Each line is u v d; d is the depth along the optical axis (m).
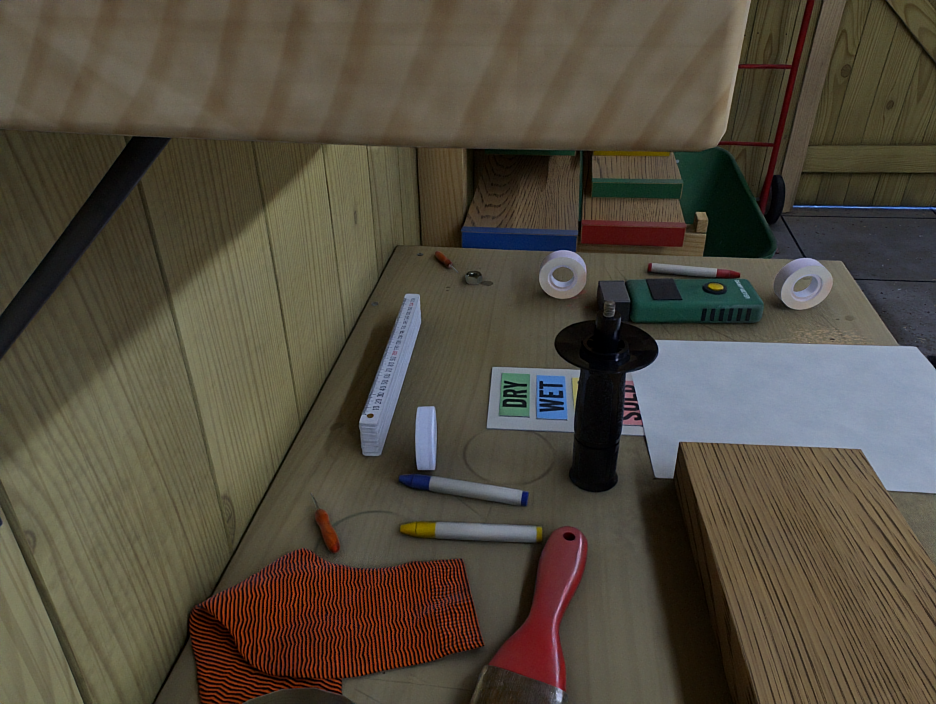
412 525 0.554
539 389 0.712
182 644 0.489
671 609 0.501
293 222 0.632
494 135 0.074
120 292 0.395
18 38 0.076
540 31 0.068
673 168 1.256
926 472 0.611
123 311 0.398
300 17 0.071
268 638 0.482
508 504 0.585
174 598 0.474
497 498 0.582
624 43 0.068
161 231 0.430
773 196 3.098
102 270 0.379
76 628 0.380
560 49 0.069
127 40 0.074
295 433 0.668
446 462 0.628
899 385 0.712
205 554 0.511
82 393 0.370
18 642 0.342
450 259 0.970
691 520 0.544
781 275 0.826
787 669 0.420
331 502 0.591
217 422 0.514
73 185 0.355
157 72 0.075
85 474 0.376
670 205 1.187
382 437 0.641
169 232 0.439
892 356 0.753
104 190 0.215
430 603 0.503
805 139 3.158
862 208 3.328
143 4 0.072
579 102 0.071
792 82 2.866
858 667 0.422
